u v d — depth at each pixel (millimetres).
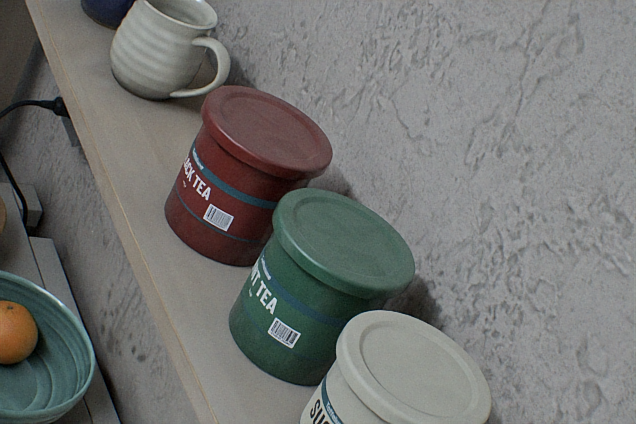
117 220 998
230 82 1290
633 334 802
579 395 837
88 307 1536
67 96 1120
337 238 889
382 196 1051
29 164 1767
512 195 917
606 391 816
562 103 881
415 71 1031
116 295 1469
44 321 1407
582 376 837
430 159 1002
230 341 917
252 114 988
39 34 1205
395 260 903
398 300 1018
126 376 1426
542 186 891
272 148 956
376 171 1062
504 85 936
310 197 916
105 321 1489
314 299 865
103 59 1189
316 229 886
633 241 811
